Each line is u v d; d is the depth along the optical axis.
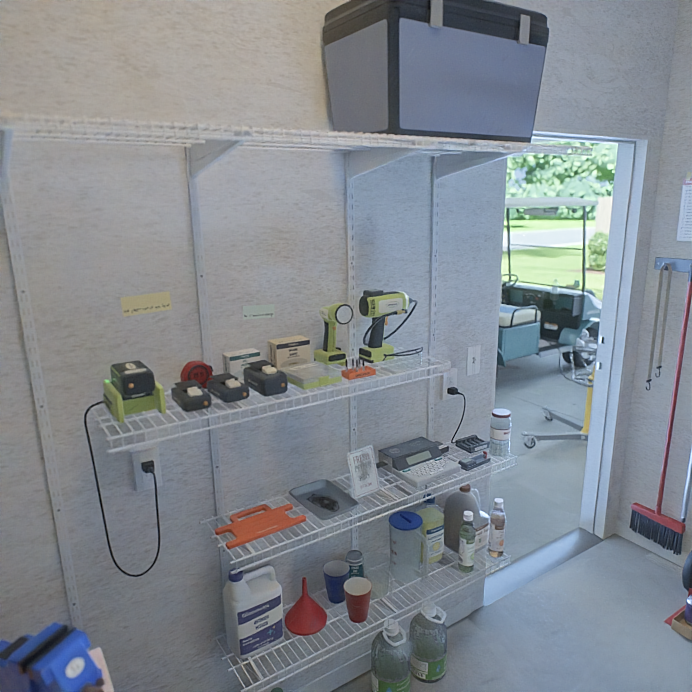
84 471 1.499
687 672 2.229
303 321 1.773
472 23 1.459
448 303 2.099
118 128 1.097
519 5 1.991
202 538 1.735
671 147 2.606
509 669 2.257
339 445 1.954
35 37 1.248
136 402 1.377
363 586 1.891
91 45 1.309
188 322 1.571
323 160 1.696
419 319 2.037
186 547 1.711
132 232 1.442
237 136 1.208
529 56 1.597
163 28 1.385
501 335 5.372
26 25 1.235
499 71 1.552
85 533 1.535
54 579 1.514
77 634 1.061
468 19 1.449
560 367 6.249
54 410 1.427
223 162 1.533
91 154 1.355
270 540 1.877
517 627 2.477
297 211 1.684
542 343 6.072
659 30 2.454
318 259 1.757
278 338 1.737
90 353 1.447
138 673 1.710
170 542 1.679
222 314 1.621
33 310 1.356
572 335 5.989
